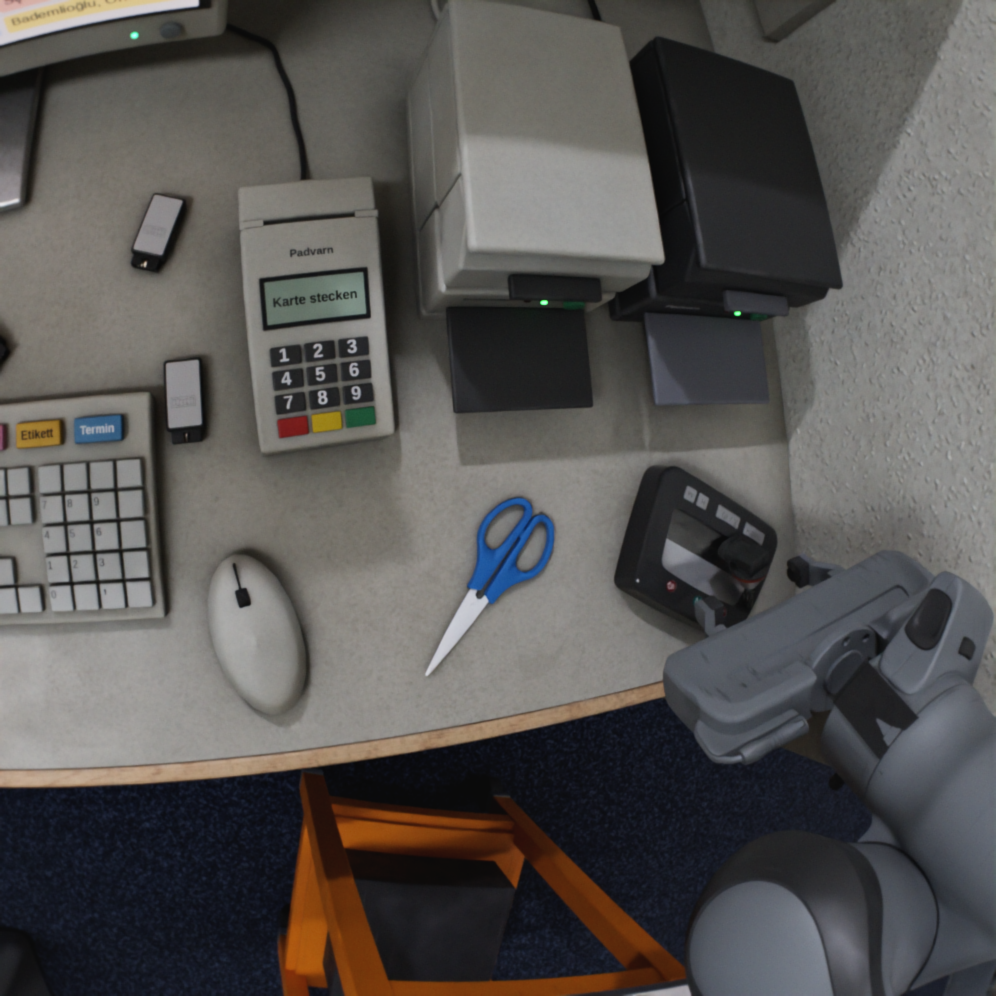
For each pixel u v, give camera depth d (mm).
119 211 394
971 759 241
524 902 1280
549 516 500
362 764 1176
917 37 350
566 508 504
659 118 409
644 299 463
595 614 512
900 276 433
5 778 357
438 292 408
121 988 973
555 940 1304
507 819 1062
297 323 392
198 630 414
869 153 433
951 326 395
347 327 405
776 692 353
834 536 536
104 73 382
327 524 446
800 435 567
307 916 919
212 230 418
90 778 382
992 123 316
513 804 1140
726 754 344
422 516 468
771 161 421
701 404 501
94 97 381
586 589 509
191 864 1054
